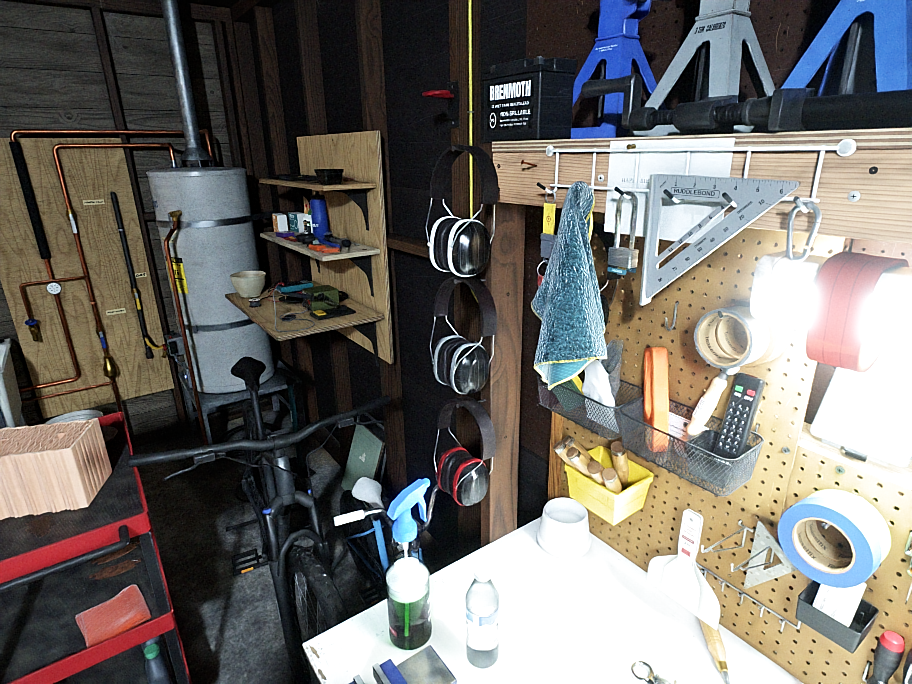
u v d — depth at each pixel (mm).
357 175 2194
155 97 3118
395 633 1014
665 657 998
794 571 916
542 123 890
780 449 886
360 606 2233
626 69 908
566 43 1220
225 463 3279
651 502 1143
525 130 912
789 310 707
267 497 2185
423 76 1859
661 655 1002
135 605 1604
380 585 2028
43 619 1580
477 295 1010
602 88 770
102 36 2839
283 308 2371
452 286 1116
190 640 2089
